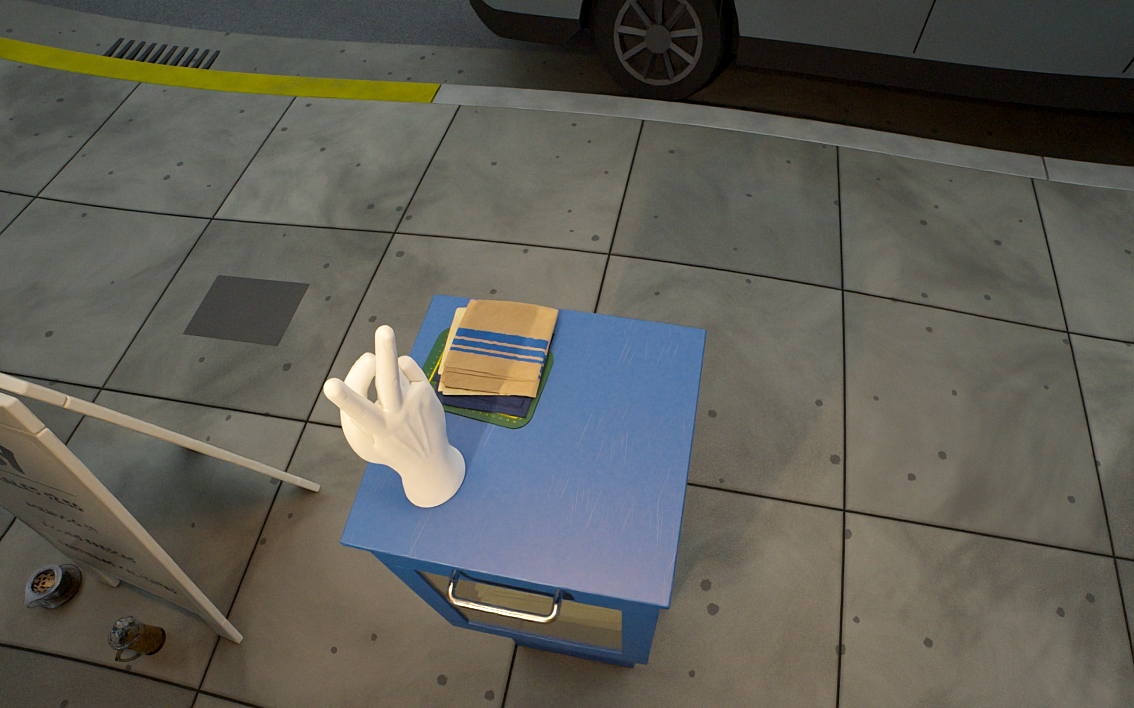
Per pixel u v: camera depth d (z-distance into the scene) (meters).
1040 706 1.531
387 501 0.728
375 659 1.619
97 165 2.562
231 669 1.606
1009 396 1.954
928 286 2.162
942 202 2.363
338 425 1.941
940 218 2.322
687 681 1.588
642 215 2.321
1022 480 1.819
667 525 0.710
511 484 0.735
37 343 2.121
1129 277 2.186
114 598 1.695
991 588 1.674
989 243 2.263
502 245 2.263
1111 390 1.962
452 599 0.734
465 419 0.775
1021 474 1.828
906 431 1.898
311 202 2.412
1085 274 2.194
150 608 1.681
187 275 2.254
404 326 2.105
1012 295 2.147
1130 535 1.734
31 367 2.073
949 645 1.609
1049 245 2.264
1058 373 1.994
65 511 1.264
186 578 1.378
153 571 1.378
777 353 2.030
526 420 0.770
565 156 2.488
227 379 2.029
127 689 1.582
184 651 1.627
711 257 2.220
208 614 1.496
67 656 1.629
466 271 2.210
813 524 1.769
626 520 0.714
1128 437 1.882
